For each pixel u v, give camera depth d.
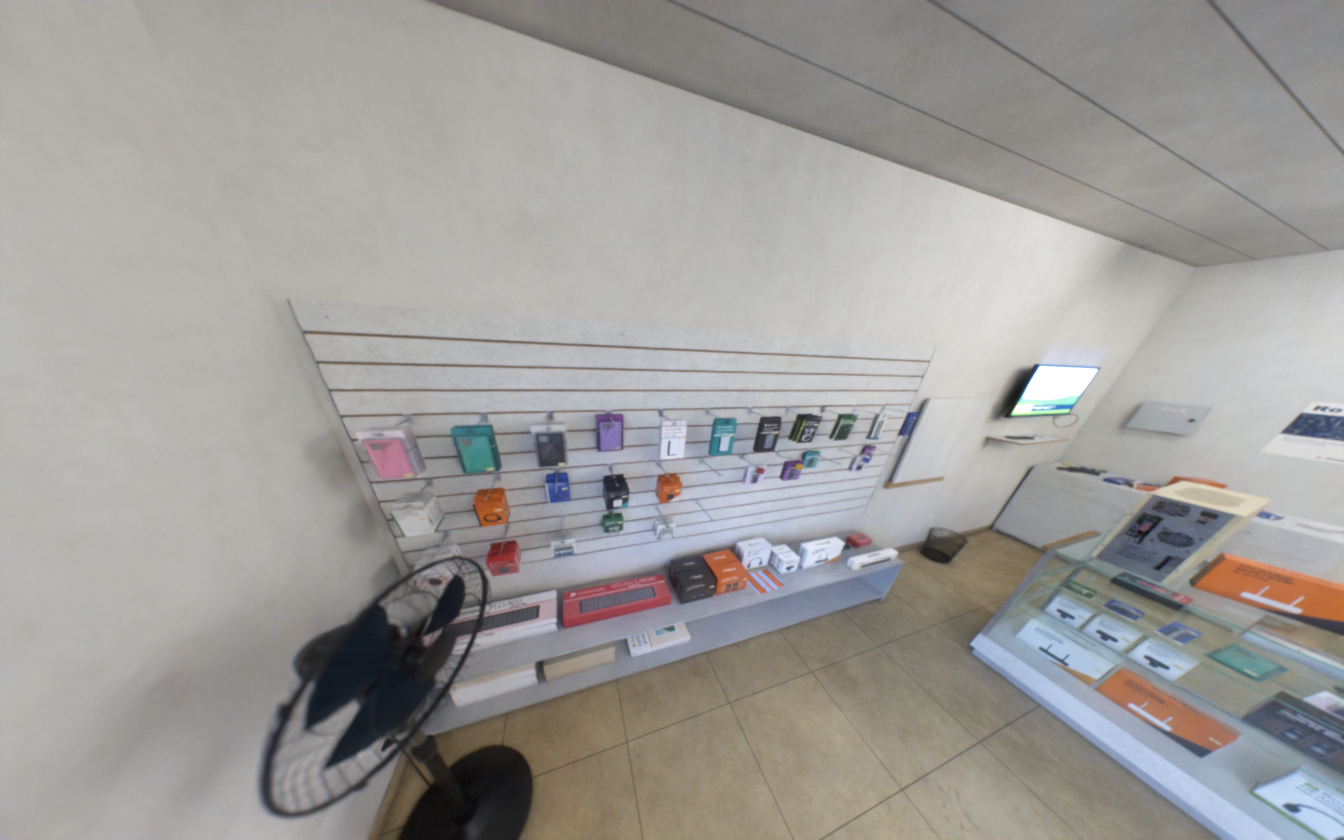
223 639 0.592
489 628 1.169
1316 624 0.950
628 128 0.829
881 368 1.497
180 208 0.587
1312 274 1.711
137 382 0.506
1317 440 1.733
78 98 0.470
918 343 1.525
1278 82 0.734
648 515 1.437
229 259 0.667
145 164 0.542
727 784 1.086
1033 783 1.124
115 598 0.461
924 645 1.654
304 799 0.723
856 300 1.300
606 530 1.333
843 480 1.818
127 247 0.509
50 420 0.418
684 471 1.390
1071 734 1.280
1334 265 1.661
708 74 0.781
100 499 0.455
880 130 0.944
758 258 1.092
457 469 1.066
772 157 0.967
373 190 0.733
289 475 0.761
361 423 0.917
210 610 0.576
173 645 0.520
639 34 0.689
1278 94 0.765
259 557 0.672
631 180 0.880
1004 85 0.774
